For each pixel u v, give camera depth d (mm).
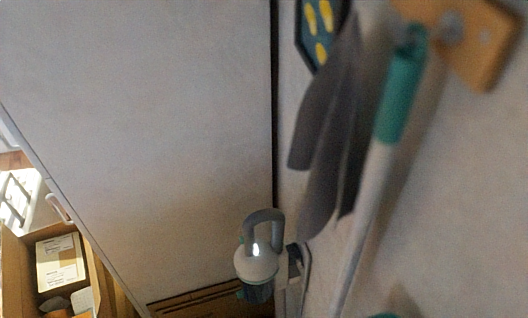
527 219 309
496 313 371
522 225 315
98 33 710
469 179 362
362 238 522
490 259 361
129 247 1219
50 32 686
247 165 1090
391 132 371
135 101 837
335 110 480
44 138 842
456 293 427
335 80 483
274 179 1246
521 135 295
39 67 726
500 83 302
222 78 855
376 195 450
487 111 321
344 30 421
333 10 525
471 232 378
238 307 1669
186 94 860
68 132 848
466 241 389
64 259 1504
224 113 930
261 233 1376
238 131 985
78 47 719
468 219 378
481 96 324
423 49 303
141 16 709
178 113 892
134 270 1324
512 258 334
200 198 1139
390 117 359
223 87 874
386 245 568
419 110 411
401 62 317
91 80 774
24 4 642
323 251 899
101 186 993
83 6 670
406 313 559
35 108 784
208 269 1459
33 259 1563
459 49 314
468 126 347
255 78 880
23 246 1510
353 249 545
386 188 525
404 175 472
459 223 392
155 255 1292
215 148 1006
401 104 345
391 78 334
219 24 762
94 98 805
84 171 941
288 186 1081
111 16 695
